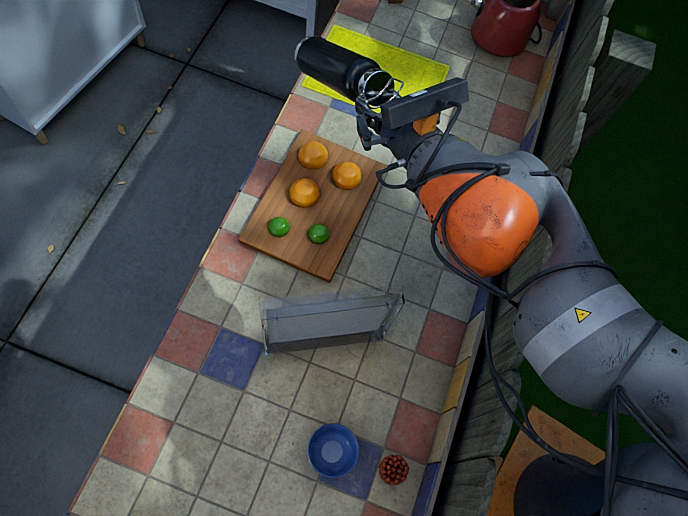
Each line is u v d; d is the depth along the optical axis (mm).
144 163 2360
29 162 2309
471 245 673
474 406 1076
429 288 1289
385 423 1161
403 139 803
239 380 1165
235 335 1202
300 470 1109
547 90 1416
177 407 1132
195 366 1168
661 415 569
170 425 1118
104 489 1062
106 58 2402
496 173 685
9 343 2027
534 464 1248
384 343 1227
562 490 1102
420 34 1592
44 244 2178
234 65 2607
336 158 1380
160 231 2247
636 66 1304
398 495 1109
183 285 2169
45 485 1854
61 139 2365
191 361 1171
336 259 1274
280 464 1110
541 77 1546
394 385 1194
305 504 1086
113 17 2328
